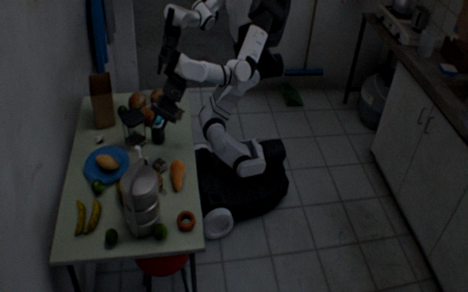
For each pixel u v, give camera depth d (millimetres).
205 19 1912
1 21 975
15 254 1020
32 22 1223
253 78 1955
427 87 2076
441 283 2036
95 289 1975
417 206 2271
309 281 2133
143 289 2010
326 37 3289
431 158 2118
